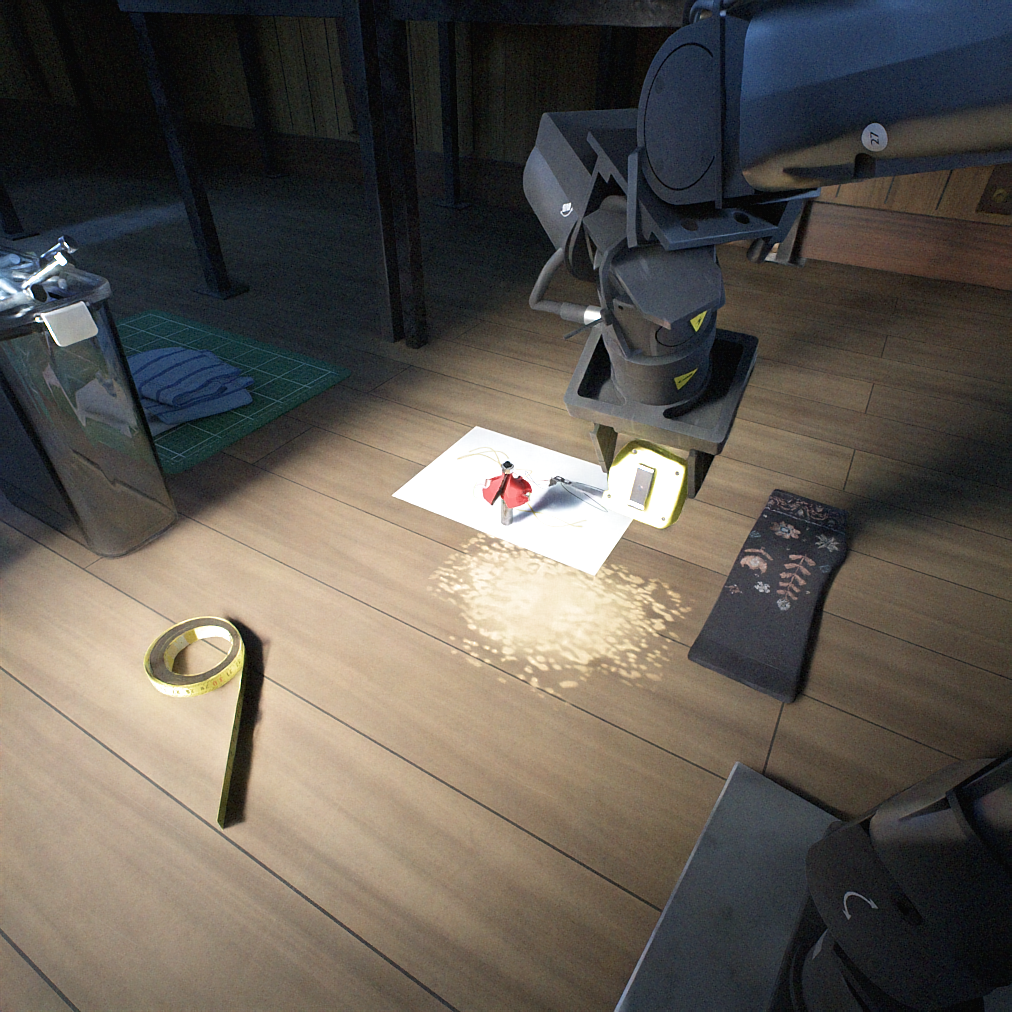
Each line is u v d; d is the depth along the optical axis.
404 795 0.425
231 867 0.388
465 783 0.432
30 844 0.397
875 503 0.684
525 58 1.440
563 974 0.347
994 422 0.824
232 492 0.683
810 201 1.302
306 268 1.260
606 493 0.482
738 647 0.519
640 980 0.335
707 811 0.419
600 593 0.573
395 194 0.840
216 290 1.135
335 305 1.109
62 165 1.998
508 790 0.428
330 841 0.401
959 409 0.850
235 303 1.109
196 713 0.471
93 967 0.347
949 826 0.213
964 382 0.912
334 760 0.443
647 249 0.293
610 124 0.321
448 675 0.501
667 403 0.375
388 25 0.725
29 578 0.578
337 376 0.893
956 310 1.133
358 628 0.537
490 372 0.915
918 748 0.457
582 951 0.356
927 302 1.162
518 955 0.354
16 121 2.486
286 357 0.939
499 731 0.463
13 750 0.446
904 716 0.478
